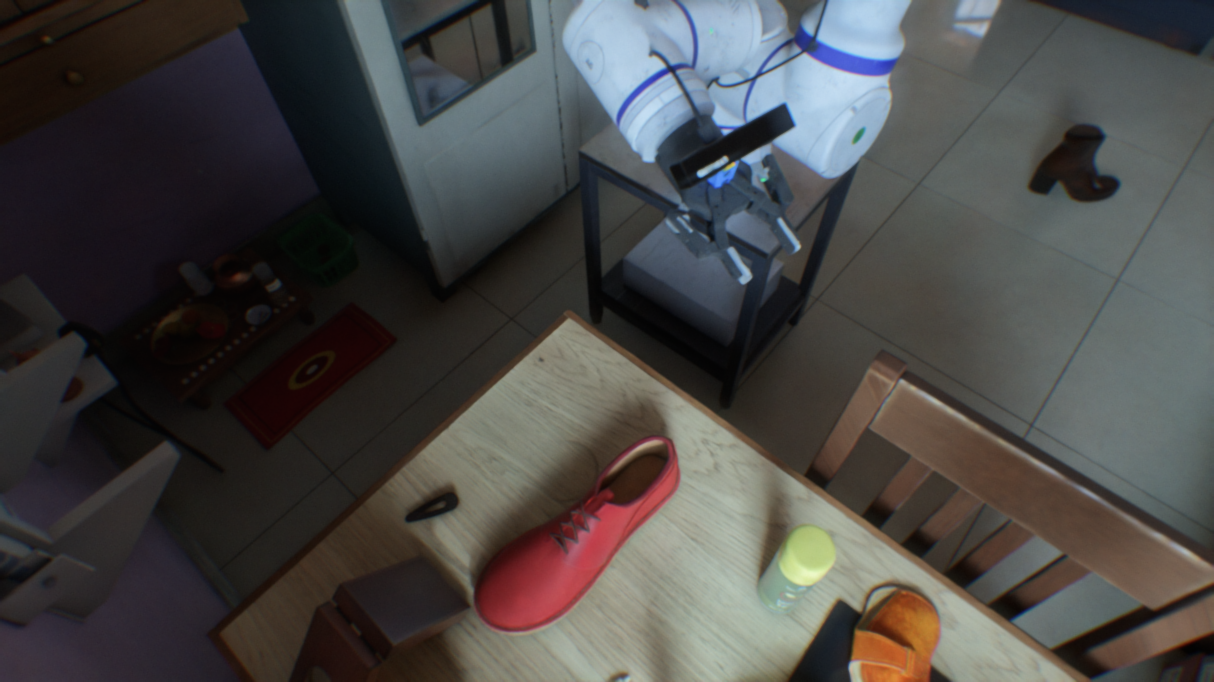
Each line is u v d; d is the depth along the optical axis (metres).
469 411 0.931
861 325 1.824
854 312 1.847
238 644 0.770
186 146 1.643
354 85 1.337
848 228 2.020
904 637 0.738
